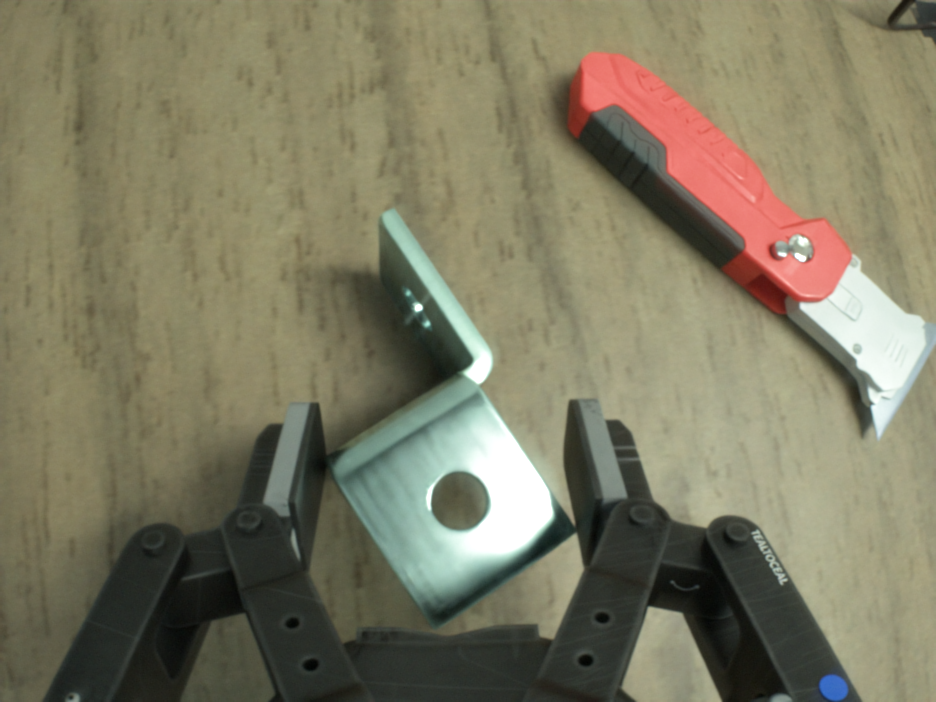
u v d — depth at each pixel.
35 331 0.223
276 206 0.242
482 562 0.162
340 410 0.230
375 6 0.265
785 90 0.279
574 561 0.228
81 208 0.234
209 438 0.223
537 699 0.099
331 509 0.223
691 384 0.245
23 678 0.197
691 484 0.238
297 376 0.231
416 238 0.245
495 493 0.166
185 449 0.221
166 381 0.225
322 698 0.100
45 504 0.211
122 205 0.236
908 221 0.273
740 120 0.272
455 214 0.249
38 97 0.241
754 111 0.274
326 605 0.216
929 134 0.286
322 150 0.249
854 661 0.230
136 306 0.229
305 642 0.109
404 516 0.163
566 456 0.183
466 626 0.219
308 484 0.159
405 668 0.112
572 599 0.117
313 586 0.119
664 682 0.222
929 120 0.288
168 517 0.216
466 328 0.185
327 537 0.221
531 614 0.222
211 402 0.226
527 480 0.168
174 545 0.131
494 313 0.243
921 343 0.244
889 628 0.234
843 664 0.229
